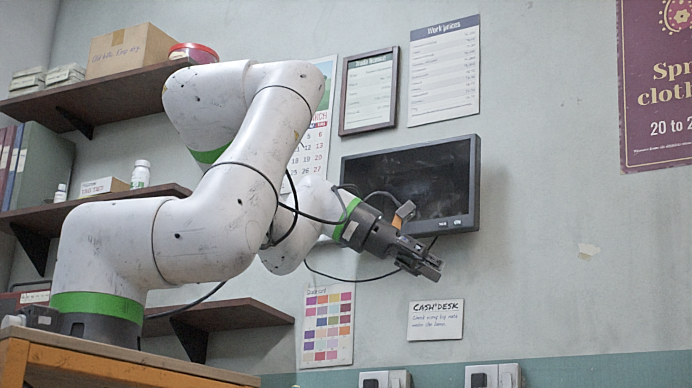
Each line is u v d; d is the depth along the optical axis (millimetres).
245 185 1565
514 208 2668
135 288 1558
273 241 2125
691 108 2526
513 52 2830
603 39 2708
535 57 2790
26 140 3374
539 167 2673
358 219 2222
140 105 3381
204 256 1497
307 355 2820
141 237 1520
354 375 2732
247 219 1529
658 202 2487
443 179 2697
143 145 3412
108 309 1520
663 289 2411
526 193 2665
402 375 2625
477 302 2629
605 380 2405
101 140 3518
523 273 2594
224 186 1553
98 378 1398
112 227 1541
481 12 2927
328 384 2762
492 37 2880
